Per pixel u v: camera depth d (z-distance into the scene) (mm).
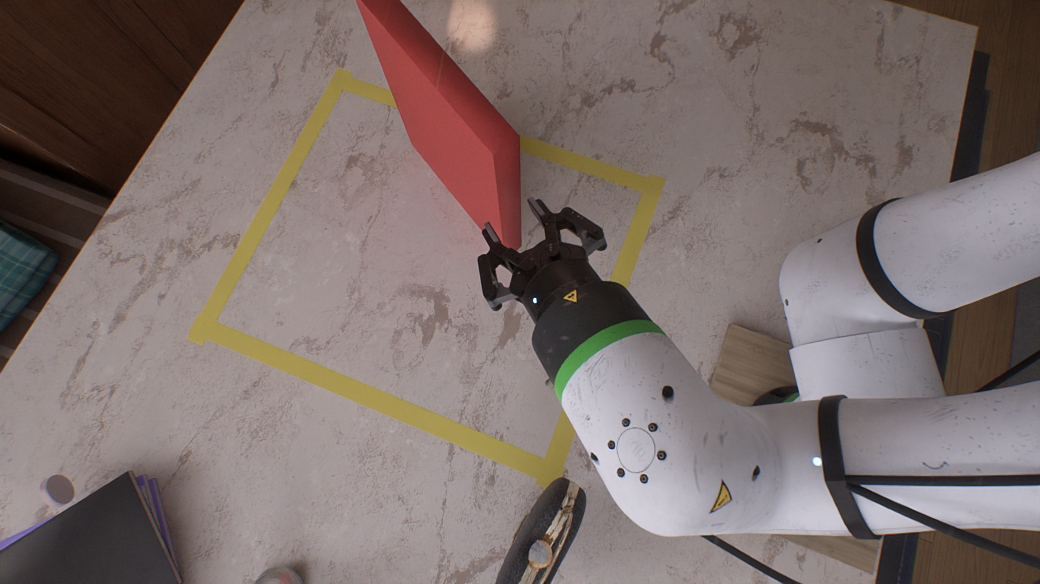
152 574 695
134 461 771
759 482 363
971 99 927
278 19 988
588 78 944
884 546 731
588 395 384
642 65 950
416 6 992
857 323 558
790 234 857
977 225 443
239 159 907
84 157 1319
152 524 712
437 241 861
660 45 962
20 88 1139
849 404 404
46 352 817
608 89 937
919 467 352
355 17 987
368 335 819
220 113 932
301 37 976
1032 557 296
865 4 982
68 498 720
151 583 692
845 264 548
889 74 939
